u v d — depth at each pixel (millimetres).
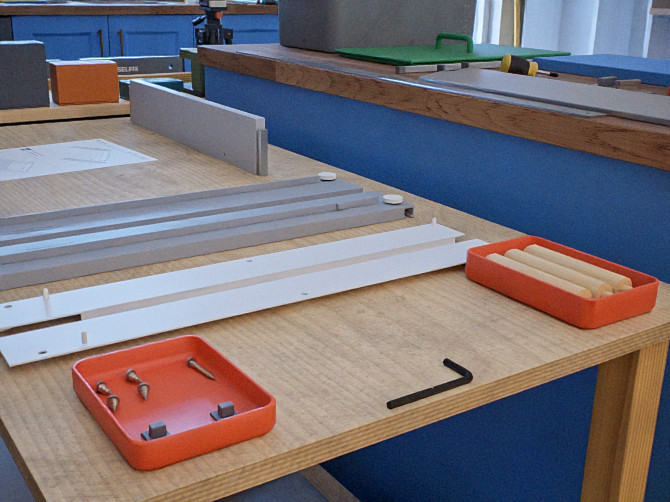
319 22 1621
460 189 1142
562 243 1004
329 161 1407
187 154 1353
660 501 945
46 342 638
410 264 828
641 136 870
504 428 1145
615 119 925
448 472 1268
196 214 973
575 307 706
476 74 1227
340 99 1350
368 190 1152
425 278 821
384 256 872
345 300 761
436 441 1281
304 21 1665
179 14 3740
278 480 1363
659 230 888
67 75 1664
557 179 995
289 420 554
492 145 1077
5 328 664
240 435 520
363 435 554
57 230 892
